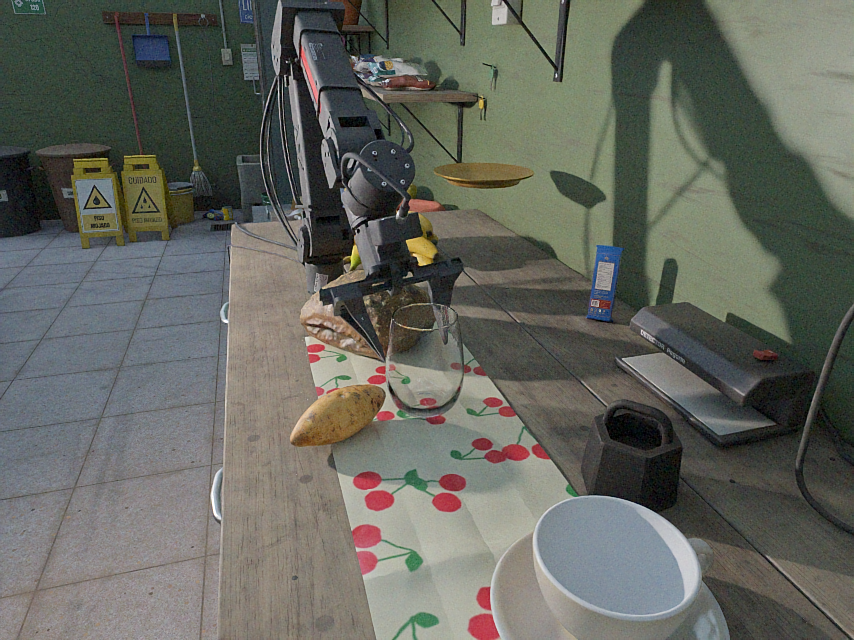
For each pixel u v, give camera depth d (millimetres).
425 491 525
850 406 598
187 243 4183
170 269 3669
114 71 4486
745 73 677
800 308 642
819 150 600
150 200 4192
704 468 563
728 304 741
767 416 623
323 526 489
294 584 435
